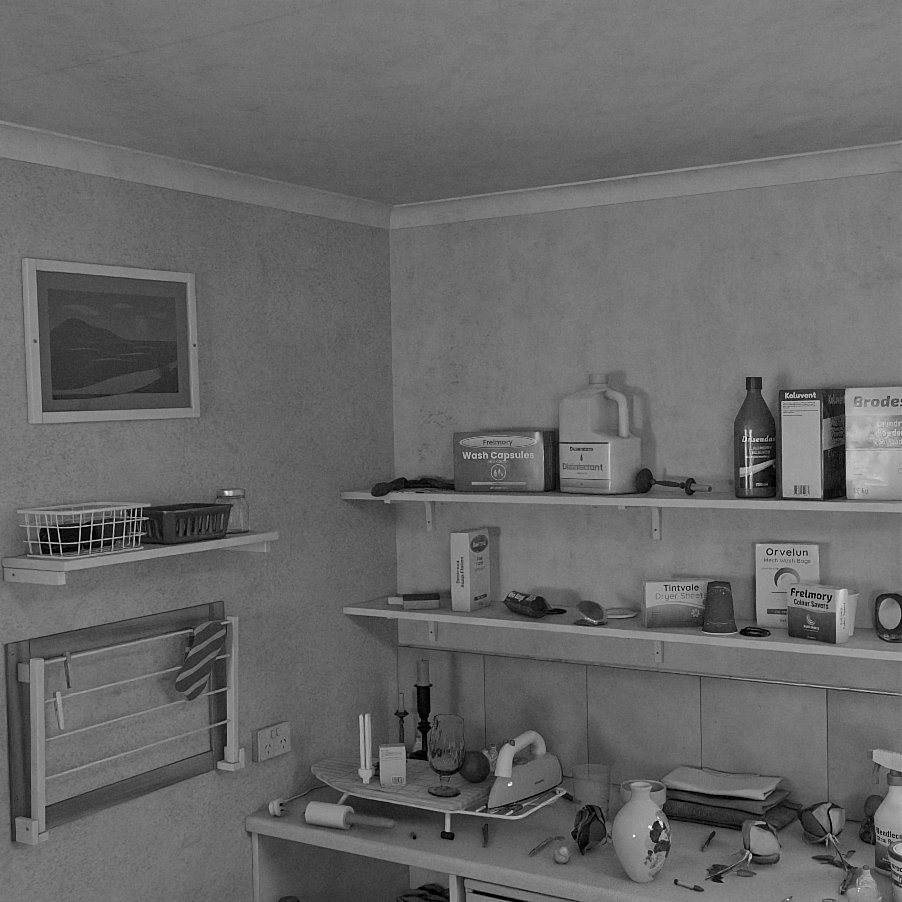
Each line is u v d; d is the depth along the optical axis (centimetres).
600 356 316.5
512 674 332.7
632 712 314.6
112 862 265.1
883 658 257.5
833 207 284.2
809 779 291.3
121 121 238.0
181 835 282.0
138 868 271.2
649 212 307.9
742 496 277.4
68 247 255.2
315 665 322.1
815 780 290.6
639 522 312.6
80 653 257.9
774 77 216.1
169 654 278.9
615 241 313.0
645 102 231.9
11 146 242.2
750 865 260.6
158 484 276.1
